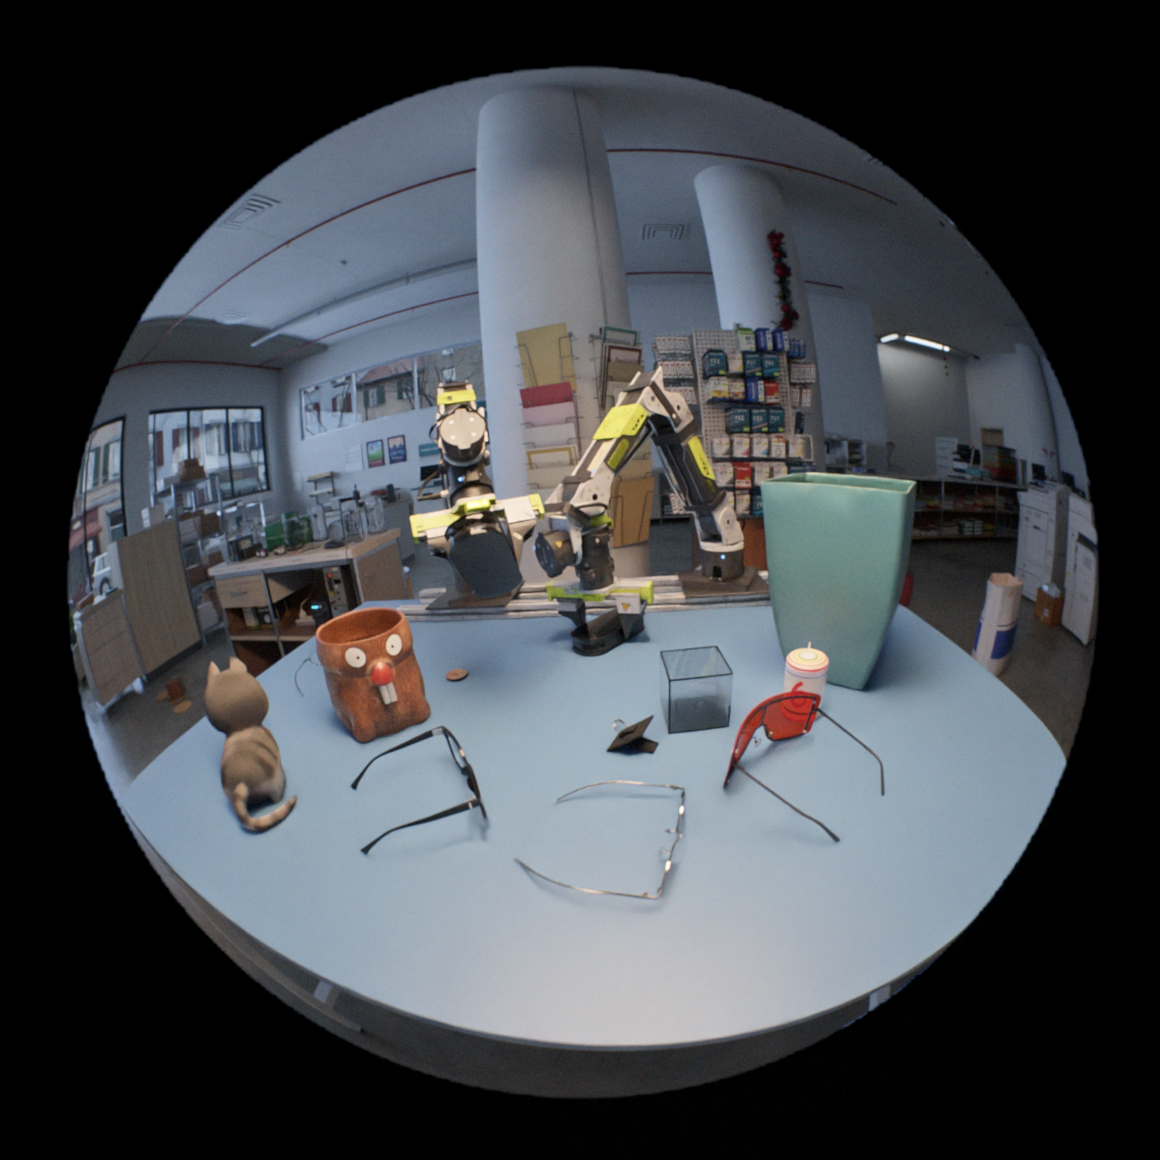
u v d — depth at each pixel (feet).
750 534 7.760
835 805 1.165
